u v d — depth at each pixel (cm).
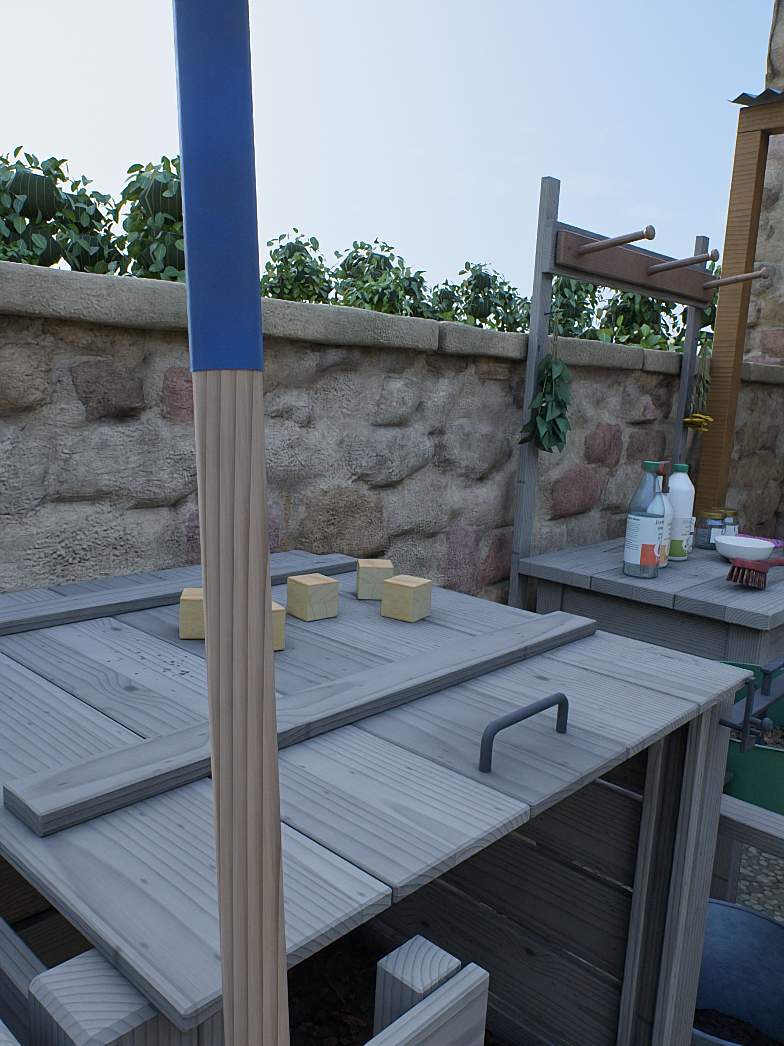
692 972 109.3
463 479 205.2
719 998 163.4
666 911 104.6
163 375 140.0
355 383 174.0
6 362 119.6
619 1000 115.4
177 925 49.1
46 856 55.1
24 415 125.0
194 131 32.2
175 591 114.6
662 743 102.9
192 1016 42.9
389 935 146.0
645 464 196.9
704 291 259.5
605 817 114.4
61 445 130.5
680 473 219.1
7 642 95.8
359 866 56.2
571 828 118.2
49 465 129.5
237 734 34.4
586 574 200.4
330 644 101.3
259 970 35.4
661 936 107.6
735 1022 161.2
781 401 360.9
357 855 57.2
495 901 128.8
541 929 123.3
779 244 366.8
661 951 107.8
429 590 114.7
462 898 134.4
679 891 103.0
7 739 71.6
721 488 292.6
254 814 34.8
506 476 215.8
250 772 34.6
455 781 68.5
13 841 56.6
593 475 247.4
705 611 181.4
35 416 125.8
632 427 266.6
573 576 202.7
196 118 32.1
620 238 196.6
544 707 75.6
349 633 106.0
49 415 127.6
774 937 157.7
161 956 46.4
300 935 48.8
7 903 118.9
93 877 53.2
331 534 173.1
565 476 235.6
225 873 35.2
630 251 222.7
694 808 101.2
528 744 76.2
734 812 112.2
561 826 119.4
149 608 112.0
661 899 107.1
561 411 205.7
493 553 217.0
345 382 172.2
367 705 79.9
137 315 129.8
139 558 140.0
